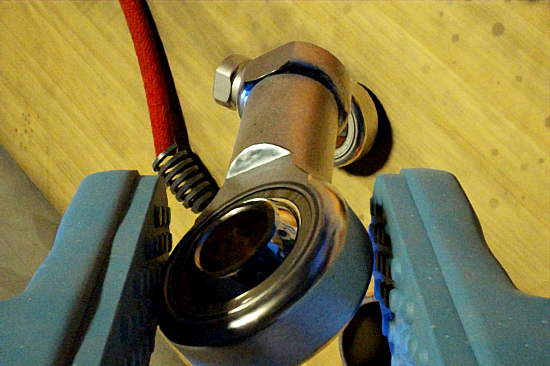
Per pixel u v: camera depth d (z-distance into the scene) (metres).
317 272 0.089
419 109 0.238
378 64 0.243
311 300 0.088
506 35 0.216
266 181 0.106
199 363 0.095
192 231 0.108
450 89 0.230
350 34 0.246
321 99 0.121
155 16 0.297
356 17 0.243
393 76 0.241
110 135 0.333
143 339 0.090
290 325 0.088
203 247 0.101
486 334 0.073
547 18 0.207
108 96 0.327
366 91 0.244
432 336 0.074
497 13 0.215
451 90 0.230
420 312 0.079
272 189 0.105
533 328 0.074
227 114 0.288
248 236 0.104
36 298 0.079
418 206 0.098
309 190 0.100
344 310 0.091
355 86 0.242
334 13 0.248
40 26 0.343
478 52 0.222
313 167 0.109
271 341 0.089
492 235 0.234
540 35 0.210
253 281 0.092
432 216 0.095
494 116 0.224
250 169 0.111
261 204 0.100
